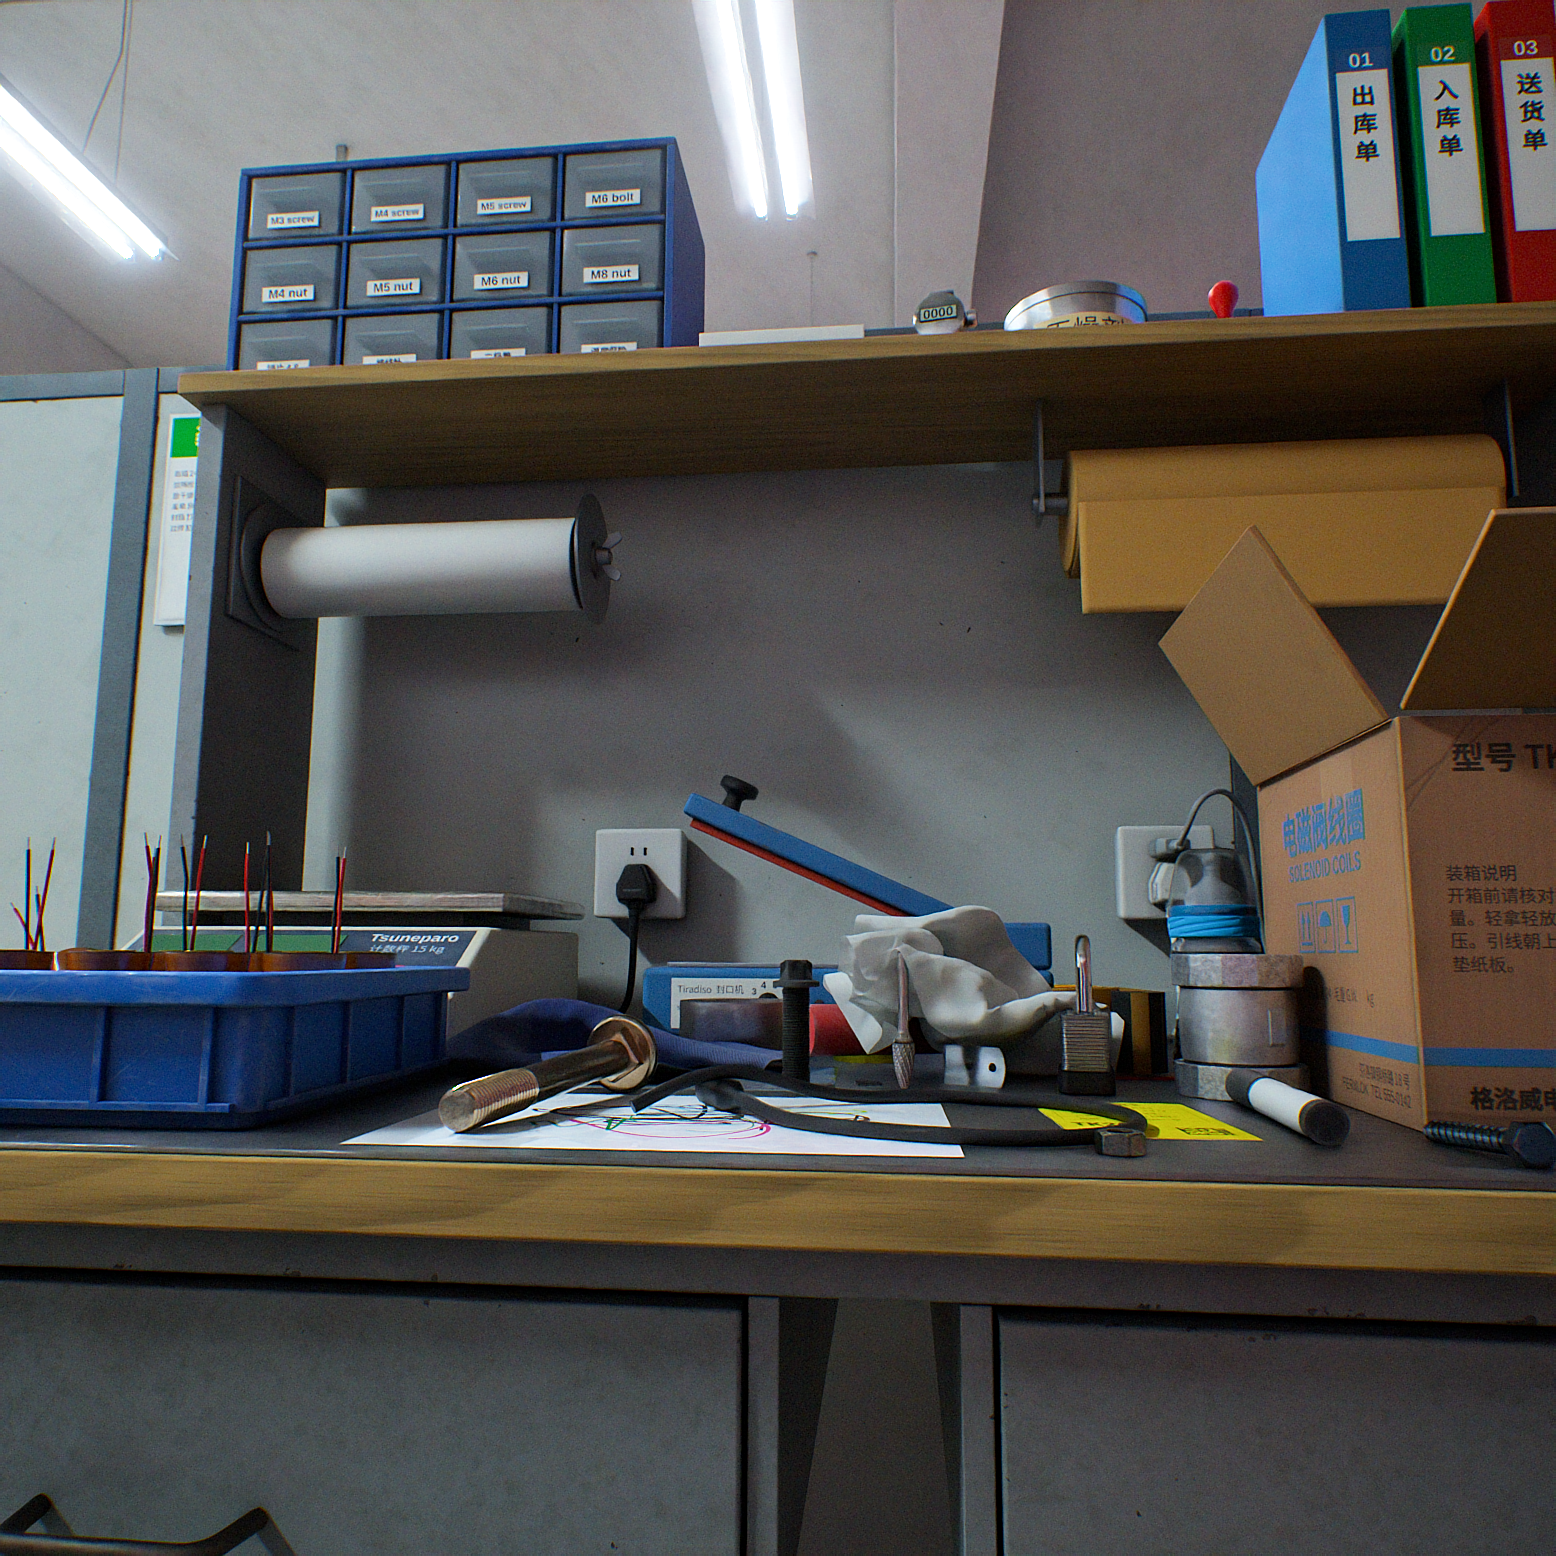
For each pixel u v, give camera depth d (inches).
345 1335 17.85
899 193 157.25
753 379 39.47
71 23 148.36
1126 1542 16.23
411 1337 17.73
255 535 42.44
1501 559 17.67
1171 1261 15.74
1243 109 162.18
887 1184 16.28
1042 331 37.52
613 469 46.90
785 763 46.11
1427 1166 16.53
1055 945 43.96
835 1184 16.36
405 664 48.51
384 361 41.99
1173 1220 15.79
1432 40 37.81
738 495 47.89
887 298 209.47
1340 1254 15.50
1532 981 19.59
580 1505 17.12
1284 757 25.84
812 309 195.14
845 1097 22.55
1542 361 37.96
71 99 161.64
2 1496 18.10
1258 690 25.15
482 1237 16.83
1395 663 44.00
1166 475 38.56
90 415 51.85
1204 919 29.73
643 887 43.46
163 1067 19.14
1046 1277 16.98
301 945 33.80
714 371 38.95
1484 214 36.82
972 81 137.00
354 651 48.85
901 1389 42.40
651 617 47.58
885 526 47.00
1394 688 43.87
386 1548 17.34
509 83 158.16
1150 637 45.17
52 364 212.25
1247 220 186.64
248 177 43.82
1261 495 38.12
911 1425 42.19
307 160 173.82
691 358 38.76
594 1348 17.41
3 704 50.35
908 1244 16.14
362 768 48.08
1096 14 145.96
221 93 160.33
